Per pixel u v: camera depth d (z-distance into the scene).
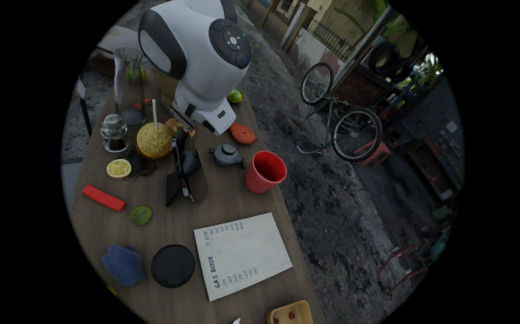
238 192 0.494
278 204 0.528
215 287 0.324
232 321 0.302
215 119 0.346
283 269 0.404
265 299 0.354
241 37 0.229
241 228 0.425
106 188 0.348
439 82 3.841
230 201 0.466
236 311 0.318
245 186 0.517
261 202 0.507
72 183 0.835
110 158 0.390
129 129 0.461
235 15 0.283
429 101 4.138
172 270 0.238
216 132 0.357
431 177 3.970
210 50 0.205
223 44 0.208
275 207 0.517
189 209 0.407
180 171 0.278
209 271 0.338
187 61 0.234
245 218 0.455
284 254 0.429
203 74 0.235
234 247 0.390
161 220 0.365
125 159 0.407
